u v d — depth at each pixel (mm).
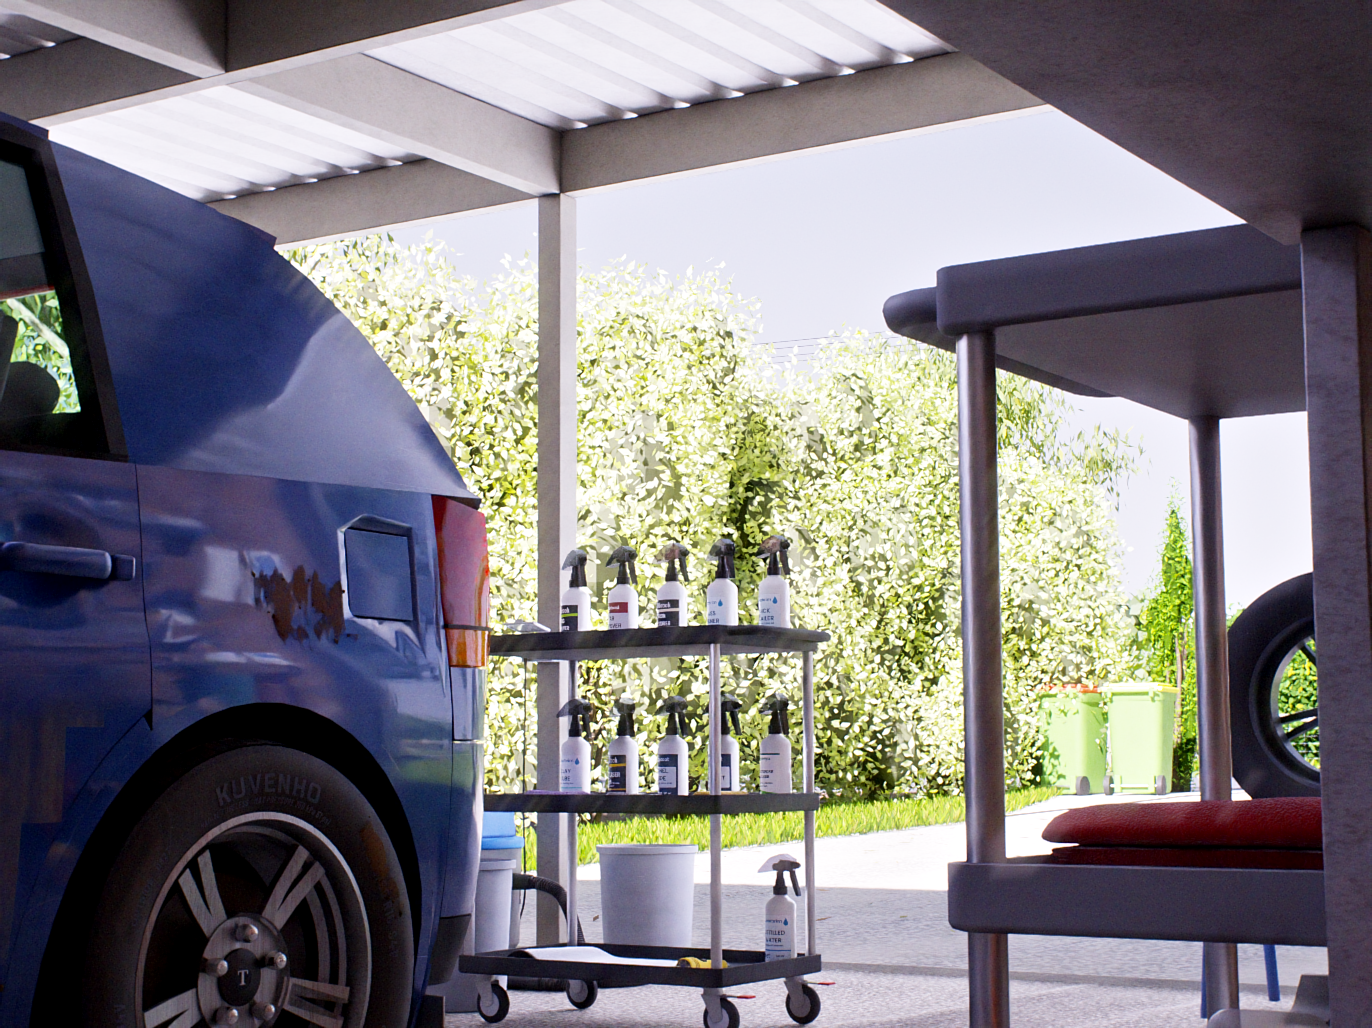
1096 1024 5038
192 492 2865
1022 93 6045
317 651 3011
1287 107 938
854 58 6234
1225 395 1624
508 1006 5101
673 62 6348
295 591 3001
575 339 6907
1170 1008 5365
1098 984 5959
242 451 2996
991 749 1351
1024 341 1414
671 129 6689
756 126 6519
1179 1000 5547
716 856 4781
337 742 3150
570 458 6842
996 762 1351
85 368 2801
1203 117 952
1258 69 887
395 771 3131
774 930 5077
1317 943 1219
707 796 4793
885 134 6276
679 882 6372
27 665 2576
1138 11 818
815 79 6422
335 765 3204
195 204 3152
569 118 6884
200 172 7400
